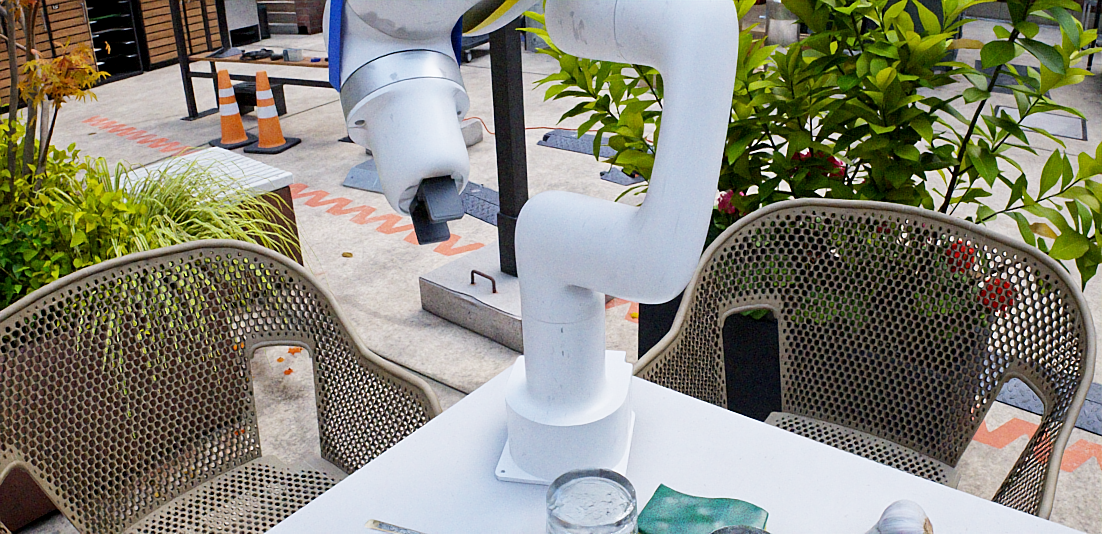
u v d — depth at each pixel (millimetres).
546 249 681
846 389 1667
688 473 777
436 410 1072
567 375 735
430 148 435
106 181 1980
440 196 447
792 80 1577
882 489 740
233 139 4558
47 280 1623
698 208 627
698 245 643
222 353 1211
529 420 743
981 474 1797
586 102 1978
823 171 1655
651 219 621
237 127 4557
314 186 3845
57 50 6211
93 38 7058
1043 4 1230
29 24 1670
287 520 720
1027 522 681
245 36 8537
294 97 5717
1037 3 1204
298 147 4489
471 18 537
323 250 3125
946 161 1454
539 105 5196
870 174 1546
